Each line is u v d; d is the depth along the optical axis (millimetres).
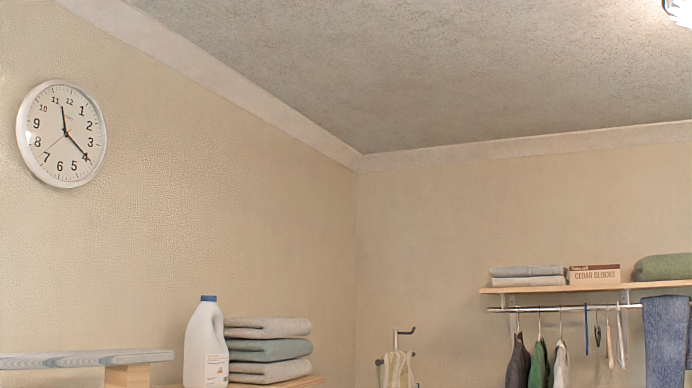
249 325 1544
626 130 2253
